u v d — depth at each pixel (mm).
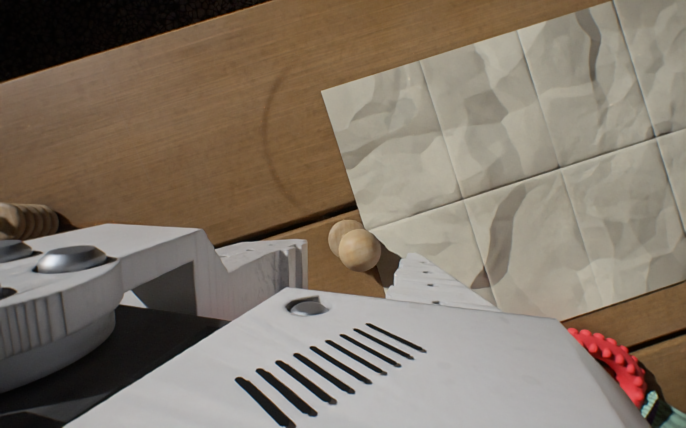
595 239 214
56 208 207
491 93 212
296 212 210
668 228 215
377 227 211
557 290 213
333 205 211
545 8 214
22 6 1050
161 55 209
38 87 207
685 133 215
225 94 209
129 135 208
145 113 208
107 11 1055
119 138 208
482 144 212
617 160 214
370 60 211
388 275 211
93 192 208
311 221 362
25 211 186
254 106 210
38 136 207
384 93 211
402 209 211
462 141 212
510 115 212
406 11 212
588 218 214
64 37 1053
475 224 212
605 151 214
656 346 217
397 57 212
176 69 209
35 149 207
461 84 212
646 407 203
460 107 212
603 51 214
